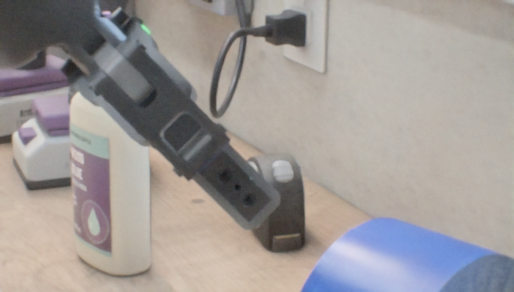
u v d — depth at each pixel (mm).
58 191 1013
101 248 841
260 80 1120
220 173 483
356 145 978
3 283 832
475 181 839
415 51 884
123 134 807
